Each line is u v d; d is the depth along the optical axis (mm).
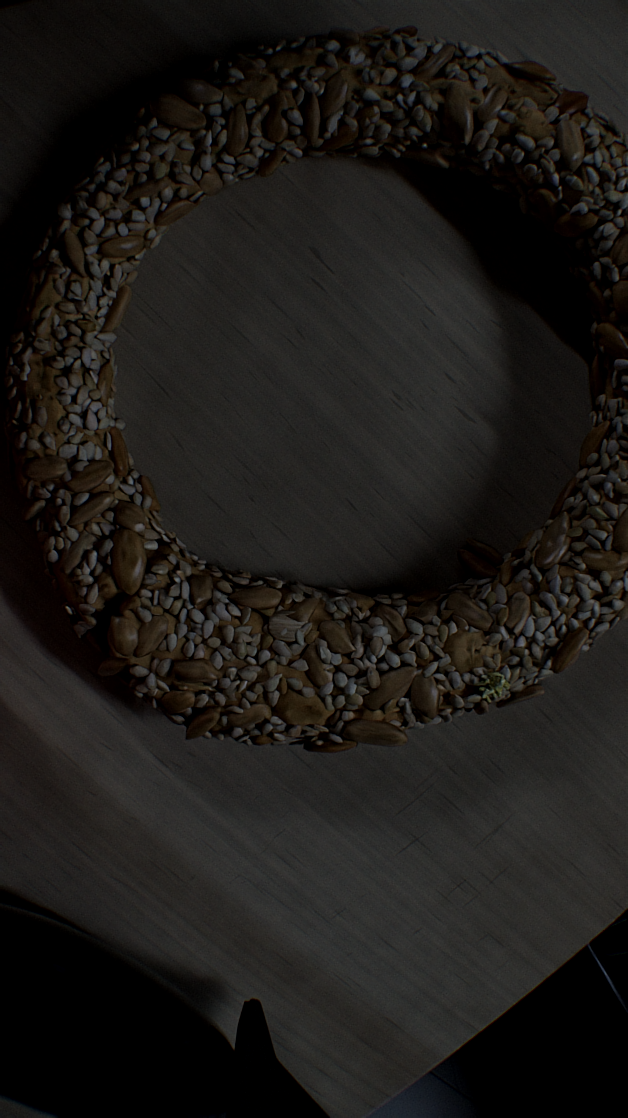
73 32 127
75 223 121
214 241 133
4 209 132
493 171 123
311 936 152
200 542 140
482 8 127
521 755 146
